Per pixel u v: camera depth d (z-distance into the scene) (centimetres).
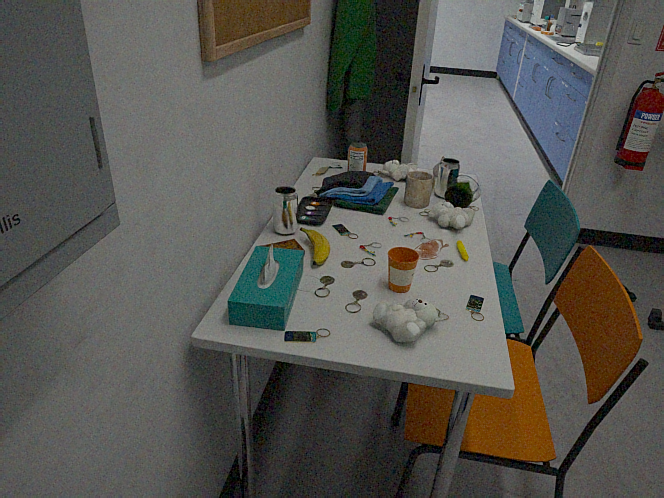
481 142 468.7
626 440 169.6
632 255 287.6
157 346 87.1
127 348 77.1
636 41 240.2
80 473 68.5
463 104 603.8
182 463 105.4
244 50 109.3
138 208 74.9
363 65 199.3
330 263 121.9
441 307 108.1
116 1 62.6
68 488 66.1
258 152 129.1
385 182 161.3
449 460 106.6
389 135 287.3
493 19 733.7
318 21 176.4
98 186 48.6
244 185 121.7
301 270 114.3
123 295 74.0
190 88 86.4
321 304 107.0
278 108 141.7
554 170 401.0
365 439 165.7
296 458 158.0
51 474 62.2
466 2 729.3
